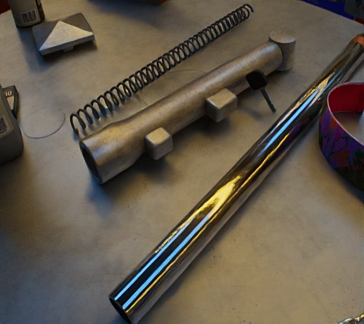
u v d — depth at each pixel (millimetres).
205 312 329
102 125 510
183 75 582
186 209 408
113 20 725
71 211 412
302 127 454
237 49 629
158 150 428
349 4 909
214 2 760
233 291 342
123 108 533
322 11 720
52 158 471
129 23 712
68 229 396
